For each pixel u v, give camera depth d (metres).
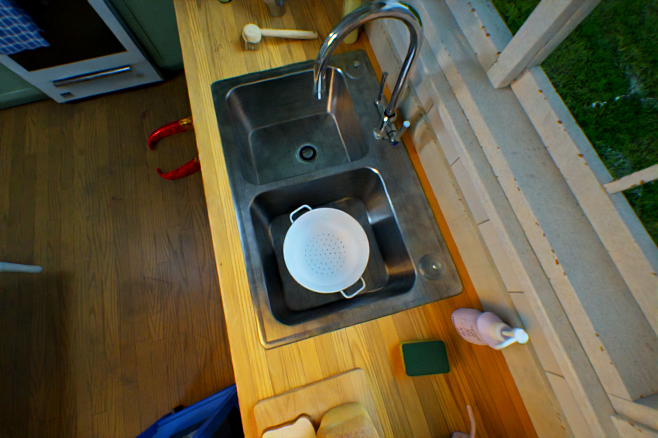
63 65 1.581
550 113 0.438
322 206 0.876
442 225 0.657
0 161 1.751
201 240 1.585
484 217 0.535
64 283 1.523
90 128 1.815
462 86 0.509
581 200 0.425
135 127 1.813
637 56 1.910
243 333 0.593
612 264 0.405
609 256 0.409
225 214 0.672
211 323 1.453
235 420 1.101
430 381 0.562
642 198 1.587
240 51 0.821
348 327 0.594
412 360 0.545
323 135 0.952
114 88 1.817
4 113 1.858
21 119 1.842
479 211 0.545
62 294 1.506
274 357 0.578
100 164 1.736
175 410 1.284
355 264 0.769
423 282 0.617
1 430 1.324
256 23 0.853
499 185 0.479
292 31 0.798
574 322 0.407
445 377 0.564
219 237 0.655
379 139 0.722
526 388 0.528
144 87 1.907
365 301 0.640
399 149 0.716
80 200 1.667
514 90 0.490
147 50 1.689
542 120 0.454
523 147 0.464
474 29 0.506
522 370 0.525
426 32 0.572
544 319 0.420
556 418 0.471
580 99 1.828
